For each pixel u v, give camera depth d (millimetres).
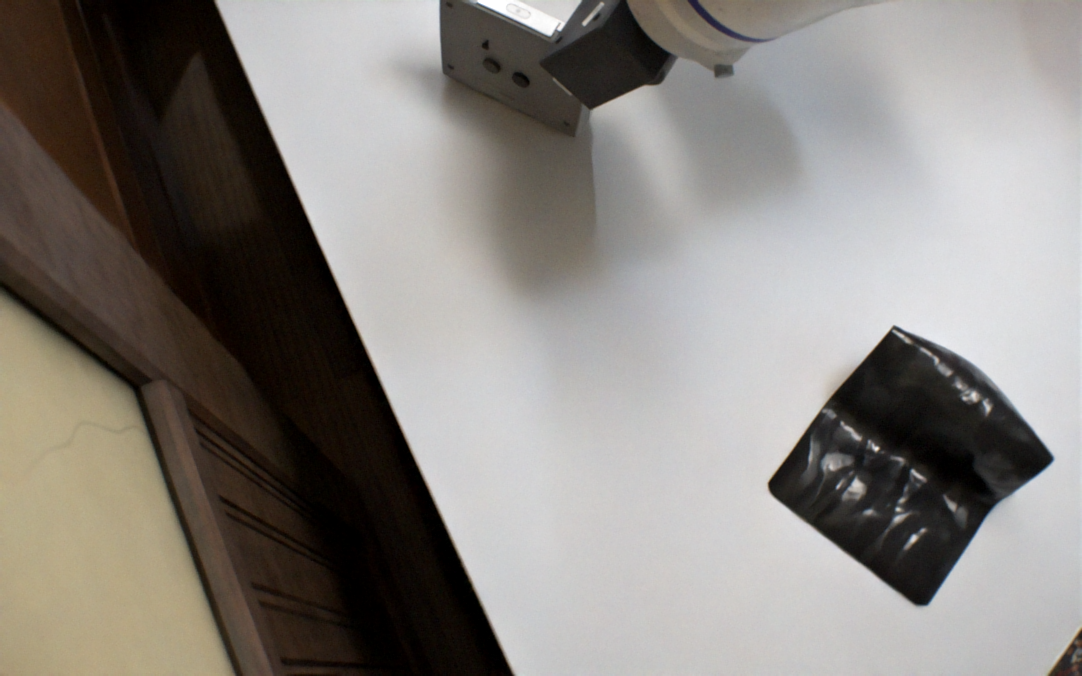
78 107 1075
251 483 746
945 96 839
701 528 733
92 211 573
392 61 850
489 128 830
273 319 1547
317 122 833
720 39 574
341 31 859
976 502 733
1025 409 758
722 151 823
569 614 715
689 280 790
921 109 835
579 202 810
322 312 1550
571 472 746
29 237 435
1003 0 869
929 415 713
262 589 641
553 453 750
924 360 706
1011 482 702
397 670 1092
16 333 426
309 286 1563
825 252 797
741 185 814
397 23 861
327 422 1499
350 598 984
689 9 561
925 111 835
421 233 803
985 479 714
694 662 705
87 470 444
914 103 837
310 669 668
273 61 851
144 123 1486
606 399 762
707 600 717
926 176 817
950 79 844
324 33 859
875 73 845
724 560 726
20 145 477
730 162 820
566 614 715
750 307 783
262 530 714
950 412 703
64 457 422
